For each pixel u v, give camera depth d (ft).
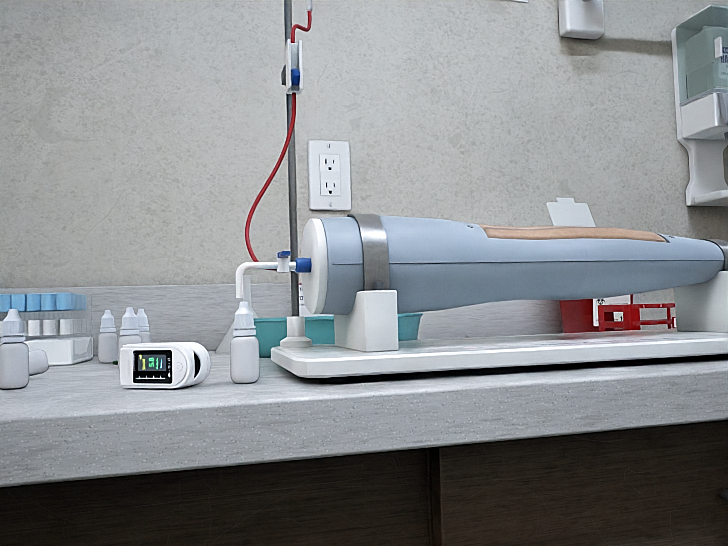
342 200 3.401
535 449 1.571
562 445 1.591
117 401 1.353
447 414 1.415
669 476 1.668
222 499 1.435
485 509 1.527
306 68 3.411
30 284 2.994
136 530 1.384
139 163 3.156
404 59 3.564
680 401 1.579
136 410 1.247
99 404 1.315
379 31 3.534
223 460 1.283
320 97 3.422
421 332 3.420
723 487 1.711
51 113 3.063
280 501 1.468
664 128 4.000
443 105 3.610
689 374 1.591
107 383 1.729
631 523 1.630
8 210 2.988
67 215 3.055
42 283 3.008
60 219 3.045
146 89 3.186
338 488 1.506
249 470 1.454
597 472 1.613
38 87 3.055
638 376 1.554
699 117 3.844
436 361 1.590
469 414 1.429
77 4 3.125
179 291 3.103
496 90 3.704
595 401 1.516
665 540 1.653
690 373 1.593
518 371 1.713
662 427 1.672
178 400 1.339
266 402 1.314
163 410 1.259
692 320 2.249
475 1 3.703
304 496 1.484
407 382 1.538
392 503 1.538
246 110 3.312
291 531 1.471
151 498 1.396
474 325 3.503
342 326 1.933
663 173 3.978
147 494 1.394
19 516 1.326
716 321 2.146
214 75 3.280
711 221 4.052
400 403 1.388
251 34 3.344
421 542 1.551
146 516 1.391
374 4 3.536
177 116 3.218
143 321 2.493
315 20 3.440
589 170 3.837
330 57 3.450
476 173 3.638
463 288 1.847
